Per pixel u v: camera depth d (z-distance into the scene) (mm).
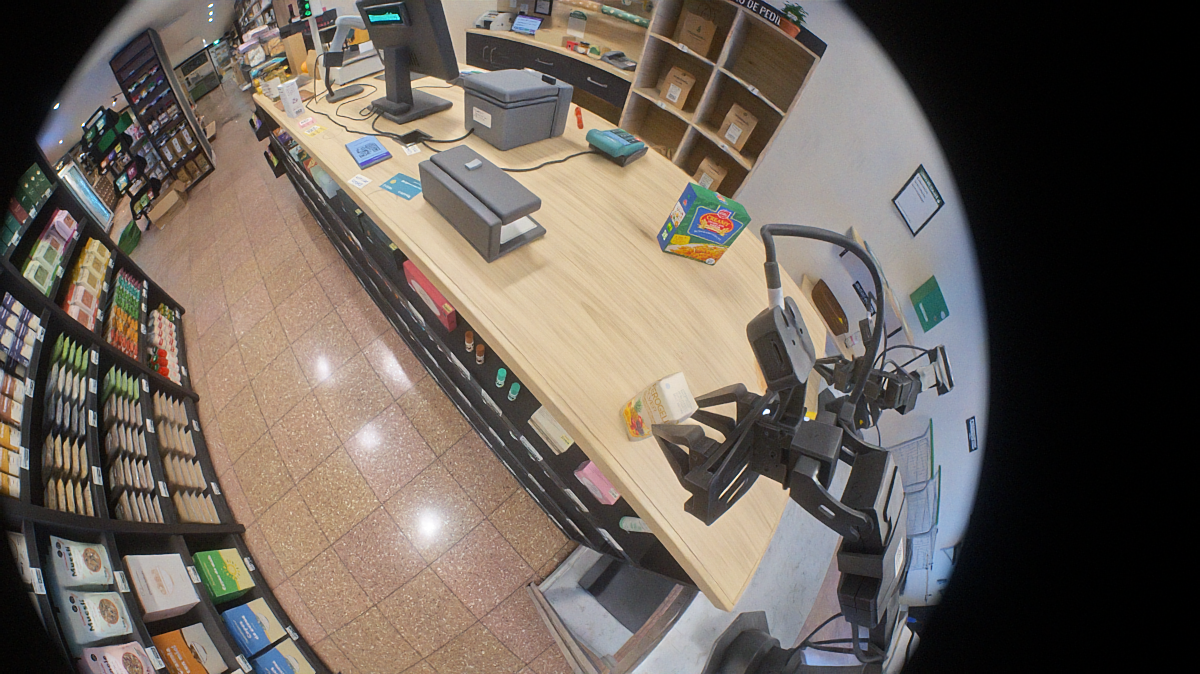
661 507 303
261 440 1208
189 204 1979
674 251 439
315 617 936
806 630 764
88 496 295
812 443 109
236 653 499
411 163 507
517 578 1066
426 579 1051
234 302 1487
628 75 1085
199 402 1246
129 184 1309
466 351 684
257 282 1541
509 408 641
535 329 379
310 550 1052
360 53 691
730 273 448
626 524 524
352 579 1025
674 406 243
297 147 1002
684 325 395
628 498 327
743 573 263
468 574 1067
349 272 1561
